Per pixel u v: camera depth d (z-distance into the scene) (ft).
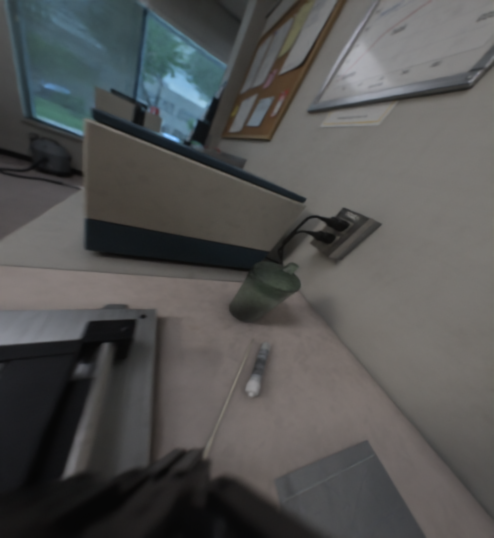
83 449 0.308
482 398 0.707
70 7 5.673
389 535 0.500
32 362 0.353
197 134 4.849
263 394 0.698
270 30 3.288
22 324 0.542
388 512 0.541
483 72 0.870
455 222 0.864
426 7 1.151
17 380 0.325
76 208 1.577
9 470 0.250
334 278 1.326
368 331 1.077
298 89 2.209
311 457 0.585
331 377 0.889
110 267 1.135
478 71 0.872
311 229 1.601
